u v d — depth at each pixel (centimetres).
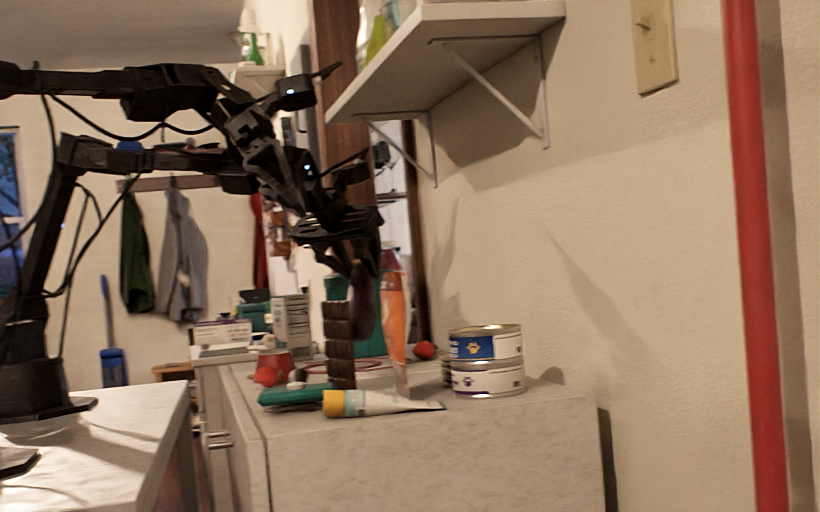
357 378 132.5
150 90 113.5
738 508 80.4
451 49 110.6
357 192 274.8
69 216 604.7
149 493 92.5
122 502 80.1
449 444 96.8
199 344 352.5
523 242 124.8
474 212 144.2
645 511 97.6
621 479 102.4
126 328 613.7
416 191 176.5
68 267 146.1
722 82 76.7
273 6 370.0
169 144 596.9
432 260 171.2
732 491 81.1
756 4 71.4
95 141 139.1
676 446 89.9
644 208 91.6
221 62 622.1
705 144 80.0
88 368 608.5
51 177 106.4
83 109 605.8
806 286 68.8
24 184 606.1
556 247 114.0
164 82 115.2
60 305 604.0
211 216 625.4
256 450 92.4
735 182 66.1
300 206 118.1
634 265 94.7
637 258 94.0
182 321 621.9
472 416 97.3
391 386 121.3
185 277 603.6
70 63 587.5
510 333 104.5
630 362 97.6
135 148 595.2
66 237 604.4
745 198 65.5
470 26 105.1
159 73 115.8
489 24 105.0
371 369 140.0
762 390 65.7
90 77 109.0
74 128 604.7
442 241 163.4
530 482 98.9
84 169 140.7
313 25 271.3
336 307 115.5
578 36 102.3
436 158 162.1
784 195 70.3
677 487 90.5
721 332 80.4
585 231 105.4
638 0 87.7
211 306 626.1
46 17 483.5
